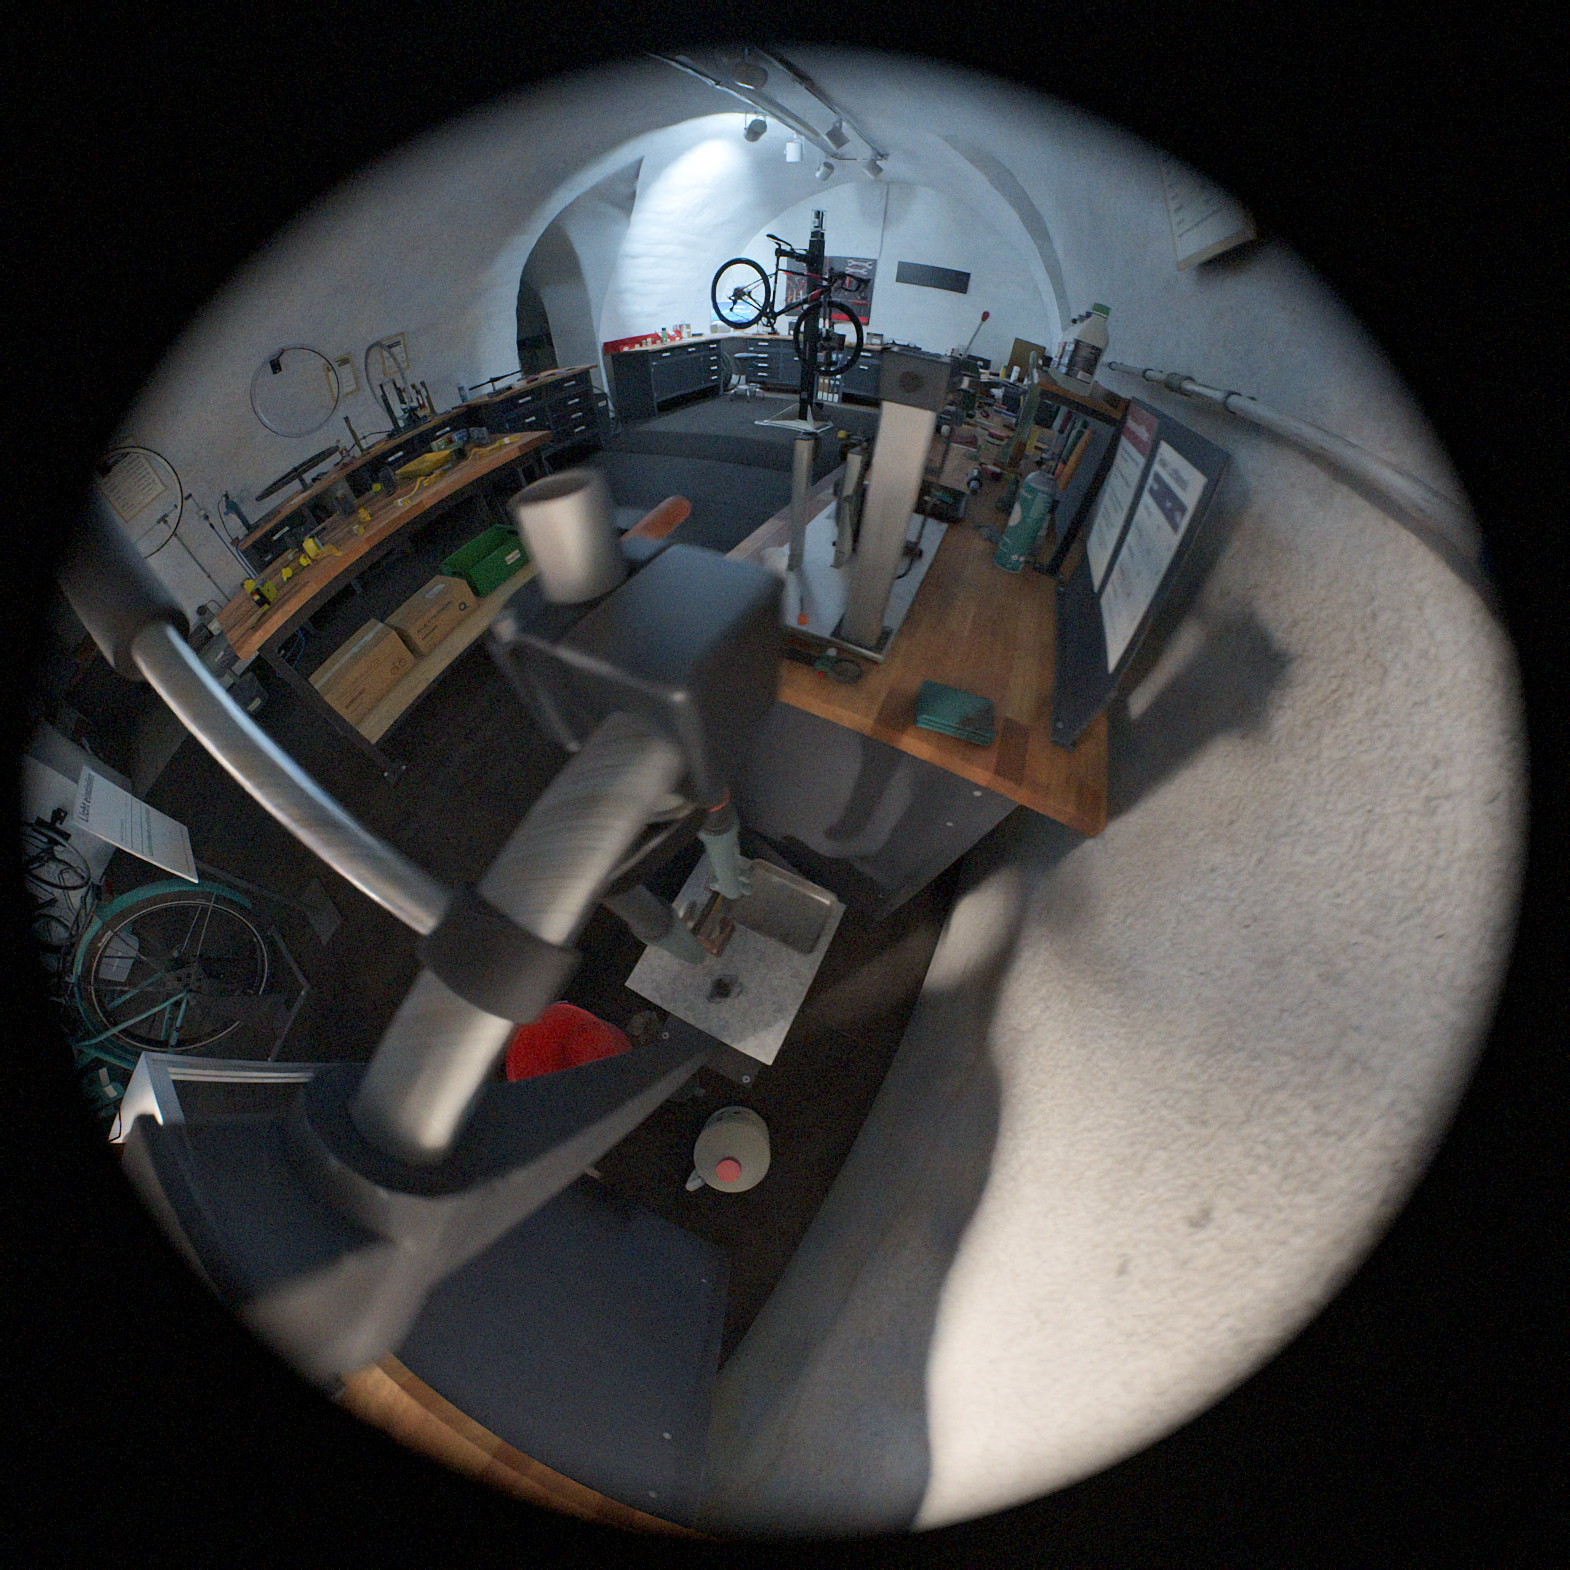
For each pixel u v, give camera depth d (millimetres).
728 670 126
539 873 102
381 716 1317
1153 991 316
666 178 1529
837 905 951
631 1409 218
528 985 92
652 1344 360
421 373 1919
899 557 462
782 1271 726
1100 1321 131
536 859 102
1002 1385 146
